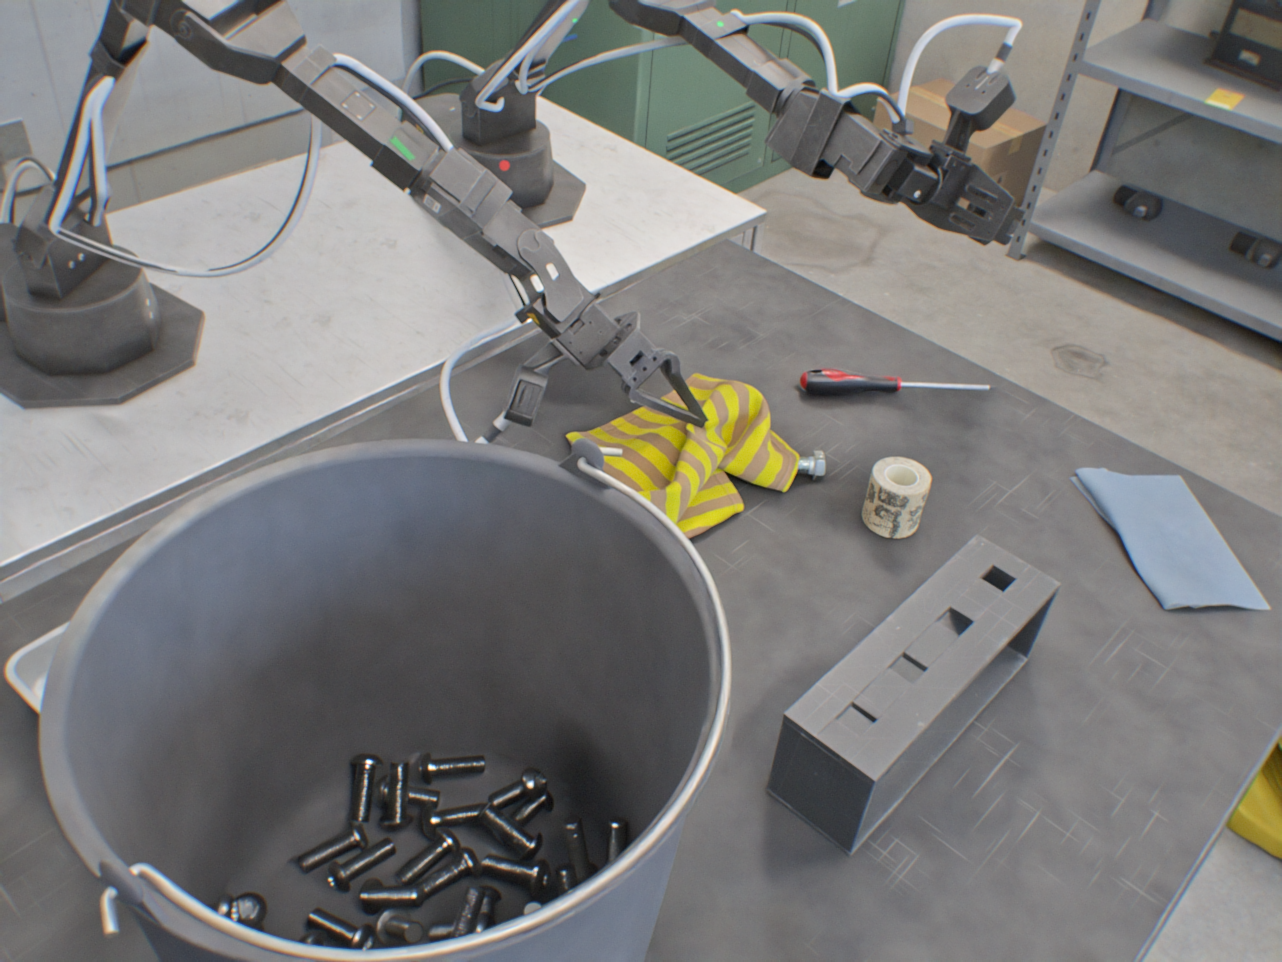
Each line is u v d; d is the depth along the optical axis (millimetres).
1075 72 2842
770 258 3093
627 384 1015
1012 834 773
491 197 922
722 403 1033
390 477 629
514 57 1154
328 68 927
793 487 1029
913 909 726
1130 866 761
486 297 1272
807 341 1209
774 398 1129
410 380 1157
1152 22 3077
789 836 760
